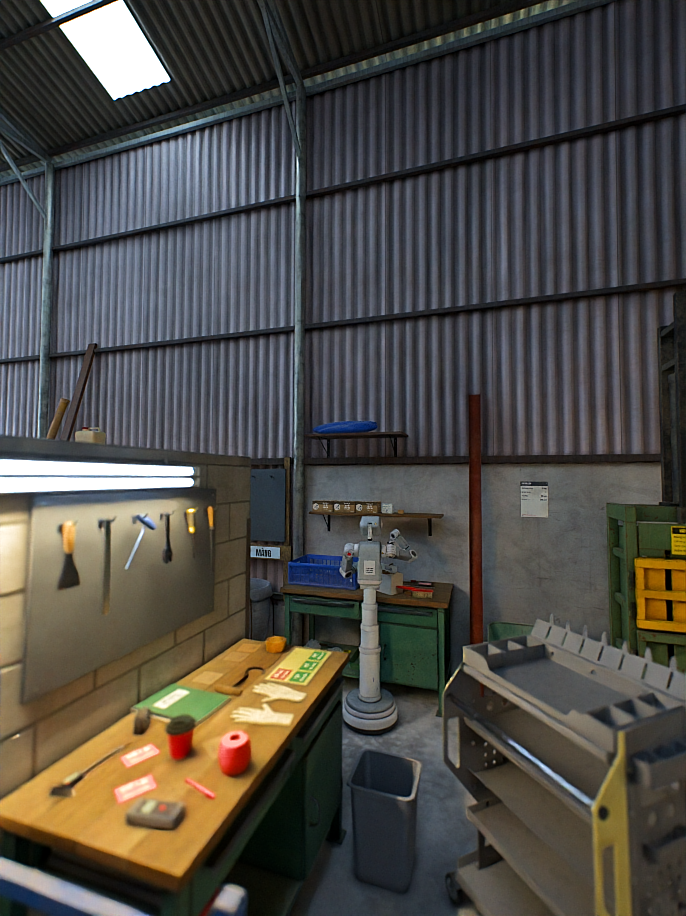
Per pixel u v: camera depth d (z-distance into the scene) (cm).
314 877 187.2
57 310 544.2
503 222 376.7
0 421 564.3
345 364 419.4
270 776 138.5
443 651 313.9
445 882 185.3
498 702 185.2
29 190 519.1
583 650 171.3
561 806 161.3
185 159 491.3
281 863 167.7
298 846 165.8
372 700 300.9
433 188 398.0
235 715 157.2
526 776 177.0
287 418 436.9
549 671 169.7
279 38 388.6
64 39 431.2
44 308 533.4
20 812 114.3
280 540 420.2
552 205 364.8
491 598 365.9
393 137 414.2
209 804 116.5
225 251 466.5
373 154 417.5
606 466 343.3
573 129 364.7
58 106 491.5
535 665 175.0
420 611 317.8
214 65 438.0
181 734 133.2
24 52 444.2
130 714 160.2
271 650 216.0
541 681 161.4
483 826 166.7
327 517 415.7
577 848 143.4
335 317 423.3
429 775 250.4
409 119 407.5
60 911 85.2
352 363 416.2
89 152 527.7
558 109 369.1
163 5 397.4
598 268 351.6
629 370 343.5
